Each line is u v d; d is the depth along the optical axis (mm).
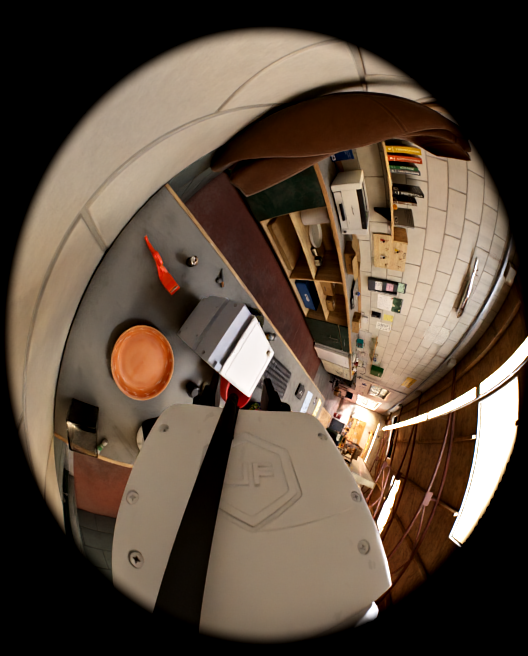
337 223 1091
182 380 390
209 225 1169
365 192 944
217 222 1217
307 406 1221
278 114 183
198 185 736
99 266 179
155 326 311
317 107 136
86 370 182
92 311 185
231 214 1297
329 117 145
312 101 130
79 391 164
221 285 424
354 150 746
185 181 390
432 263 996
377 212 1054
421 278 1236
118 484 728
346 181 809
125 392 248
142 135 52
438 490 786
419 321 1681
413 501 1483
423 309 1496
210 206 1119
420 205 709
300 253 1999
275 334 641
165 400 356
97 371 206
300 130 194
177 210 281
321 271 1789
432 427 1971
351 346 2517
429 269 1074
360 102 85
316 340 3101
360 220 969
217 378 143
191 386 388
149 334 295
